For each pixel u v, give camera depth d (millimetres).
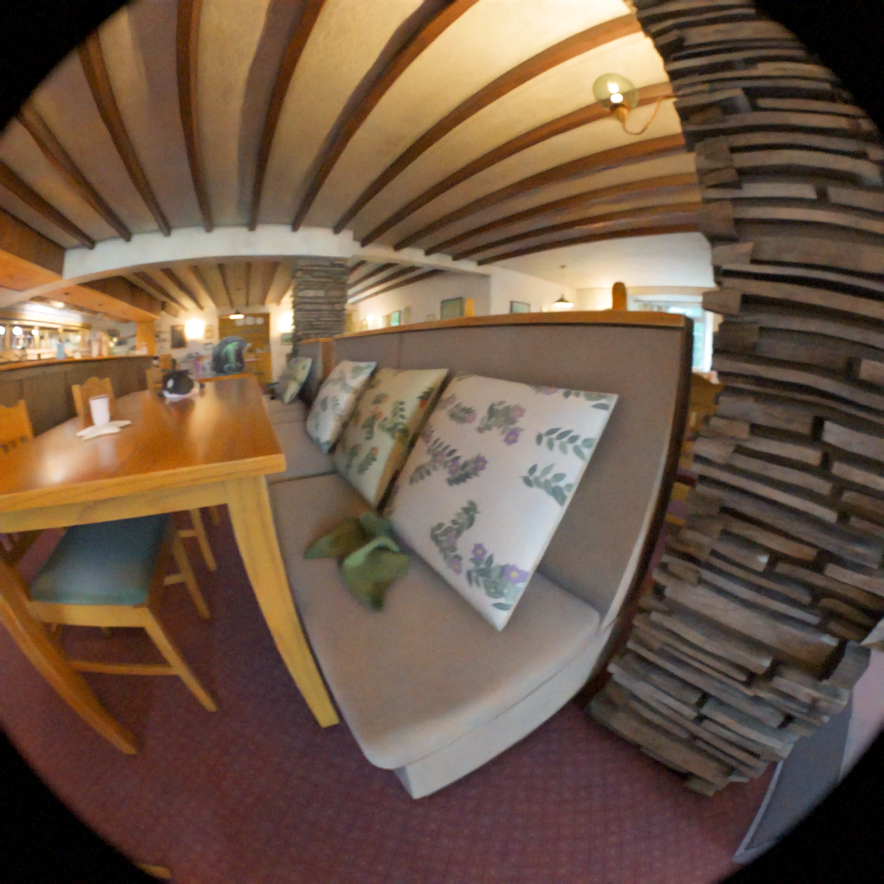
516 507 486
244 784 326
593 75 702
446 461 620
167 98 529
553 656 407
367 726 286
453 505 564
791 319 242
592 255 3490
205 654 678
